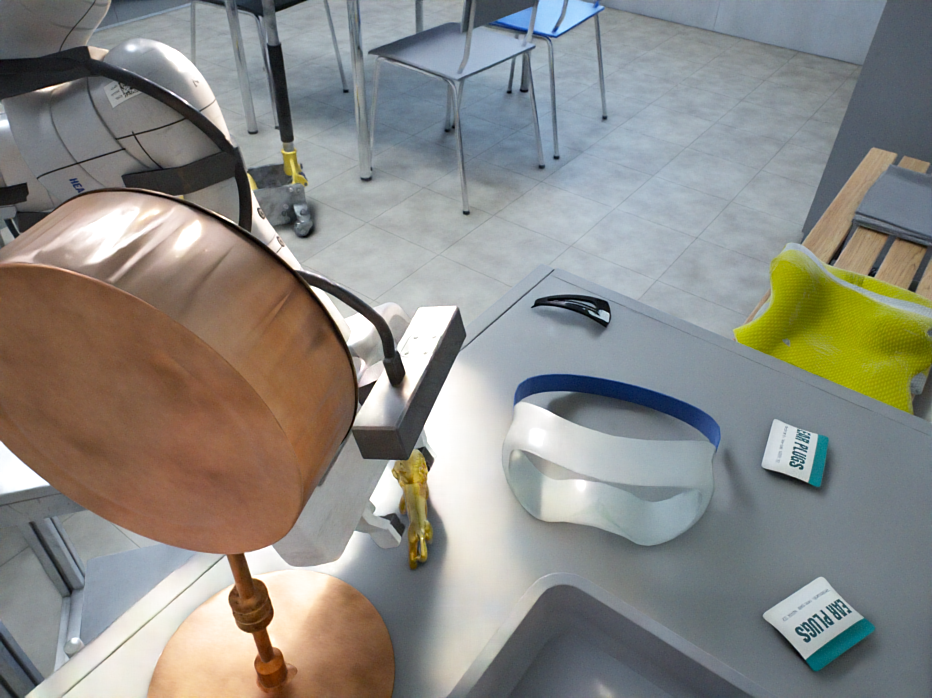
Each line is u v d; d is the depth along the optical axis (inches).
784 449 23.57
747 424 25.07
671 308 85.40
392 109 125.38
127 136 14.99
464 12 85.31
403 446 16.34
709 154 115.48
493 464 23.48
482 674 17.21
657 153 115.31
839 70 144.37
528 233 96.84
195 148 15.45
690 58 147.38
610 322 29.07
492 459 23.63
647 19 165.40
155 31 151.67
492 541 21.31
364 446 16.63
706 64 145.08
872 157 76.58
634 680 18.23
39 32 15.26
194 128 15.42
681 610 19.82
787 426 24.46
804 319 53.79
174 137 15.07
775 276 53.61
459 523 21.75
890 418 25.46
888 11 77.14
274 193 92.30
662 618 19.63
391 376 17.18
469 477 23.06
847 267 61.13
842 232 65.27
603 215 100.76
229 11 104.85
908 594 20.34
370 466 19.07
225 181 16.25
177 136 15.09
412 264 90.84
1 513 30.73
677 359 27.50
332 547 17.17
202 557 20.76
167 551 48.24
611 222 99.43
